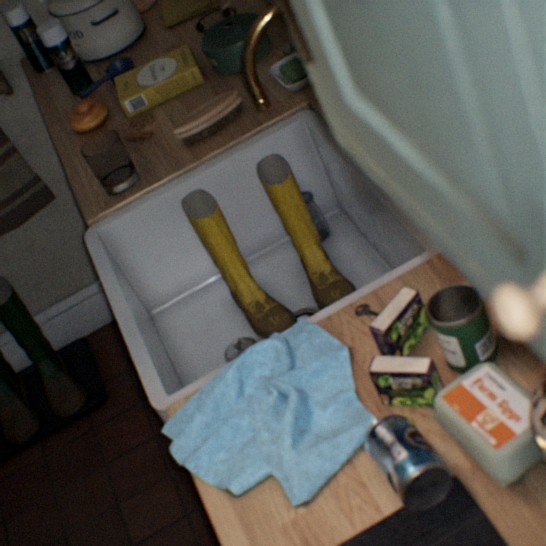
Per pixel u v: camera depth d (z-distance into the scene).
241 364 1.540
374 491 1.319
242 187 2.104
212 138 2.118
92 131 2.337
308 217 1.984
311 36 0.836
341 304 1.619
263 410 1.452
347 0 0.690
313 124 2.036
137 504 2.703
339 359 1.502
